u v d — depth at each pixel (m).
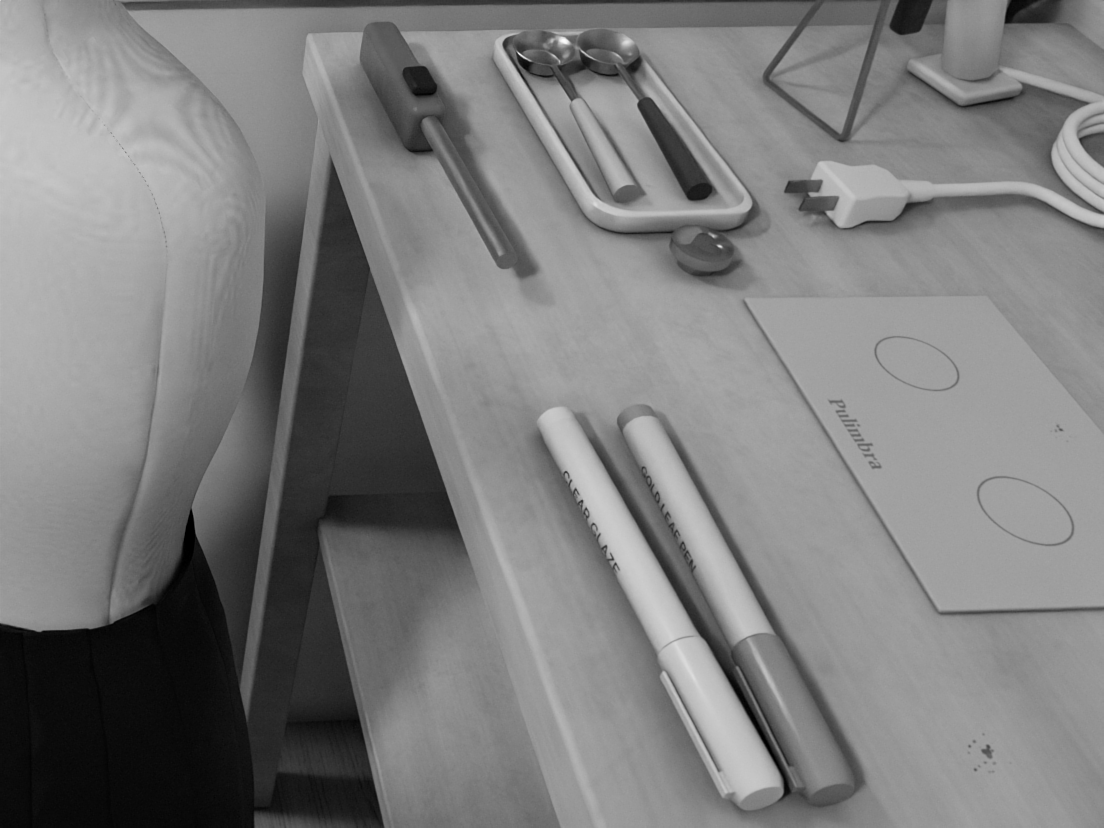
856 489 0.431
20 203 0.395
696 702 0.354
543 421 0.445
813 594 0.397
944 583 0.397
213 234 0.399
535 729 0.381
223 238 0.402
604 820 0.339
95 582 0.503
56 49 0.393
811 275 0.524
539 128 0.602
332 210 0.710
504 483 0.435
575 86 0.639
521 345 0.491
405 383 0.907
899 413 0.457
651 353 0.487
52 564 0.492
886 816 0.338
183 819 0.580
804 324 0.497
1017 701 0.365
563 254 0.536
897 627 0.386
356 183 0.589
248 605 1.057
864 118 0.622
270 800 1.095
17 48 0.390
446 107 0.630
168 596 0.529
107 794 0.552
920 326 0.495
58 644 0.517
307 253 0.748
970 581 0.397
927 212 0.559
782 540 0.414
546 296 0.514
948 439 0.447
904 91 0.643
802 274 0.525
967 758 0.351
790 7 0.735
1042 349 0.487
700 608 0.393
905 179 0.580
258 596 0.944
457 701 0.754
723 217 0.541
